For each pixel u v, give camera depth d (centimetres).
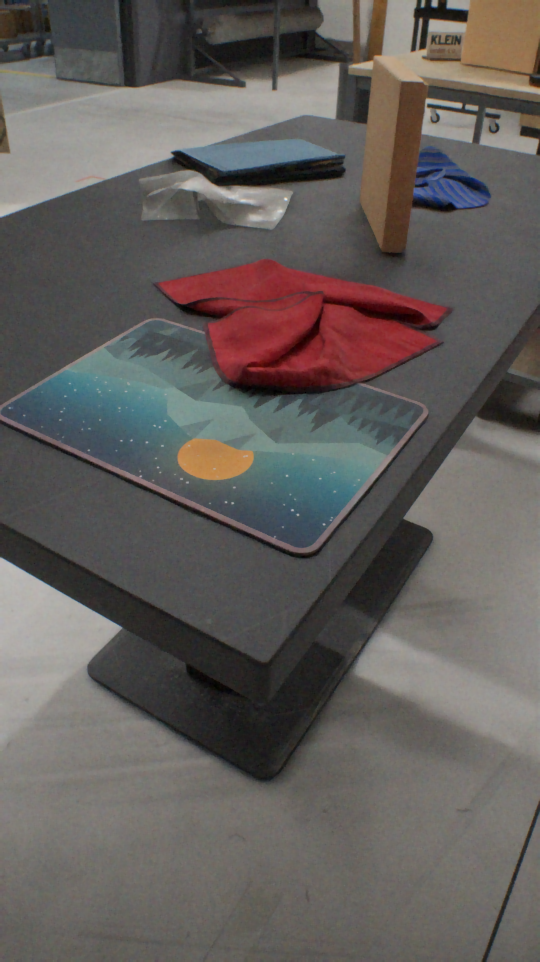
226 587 43.7
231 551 46.1
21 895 97.3
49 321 70.9
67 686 125.4
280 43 731.2
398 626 138.6
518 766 115.4
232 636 40.7
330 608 45.9
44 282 78.4
